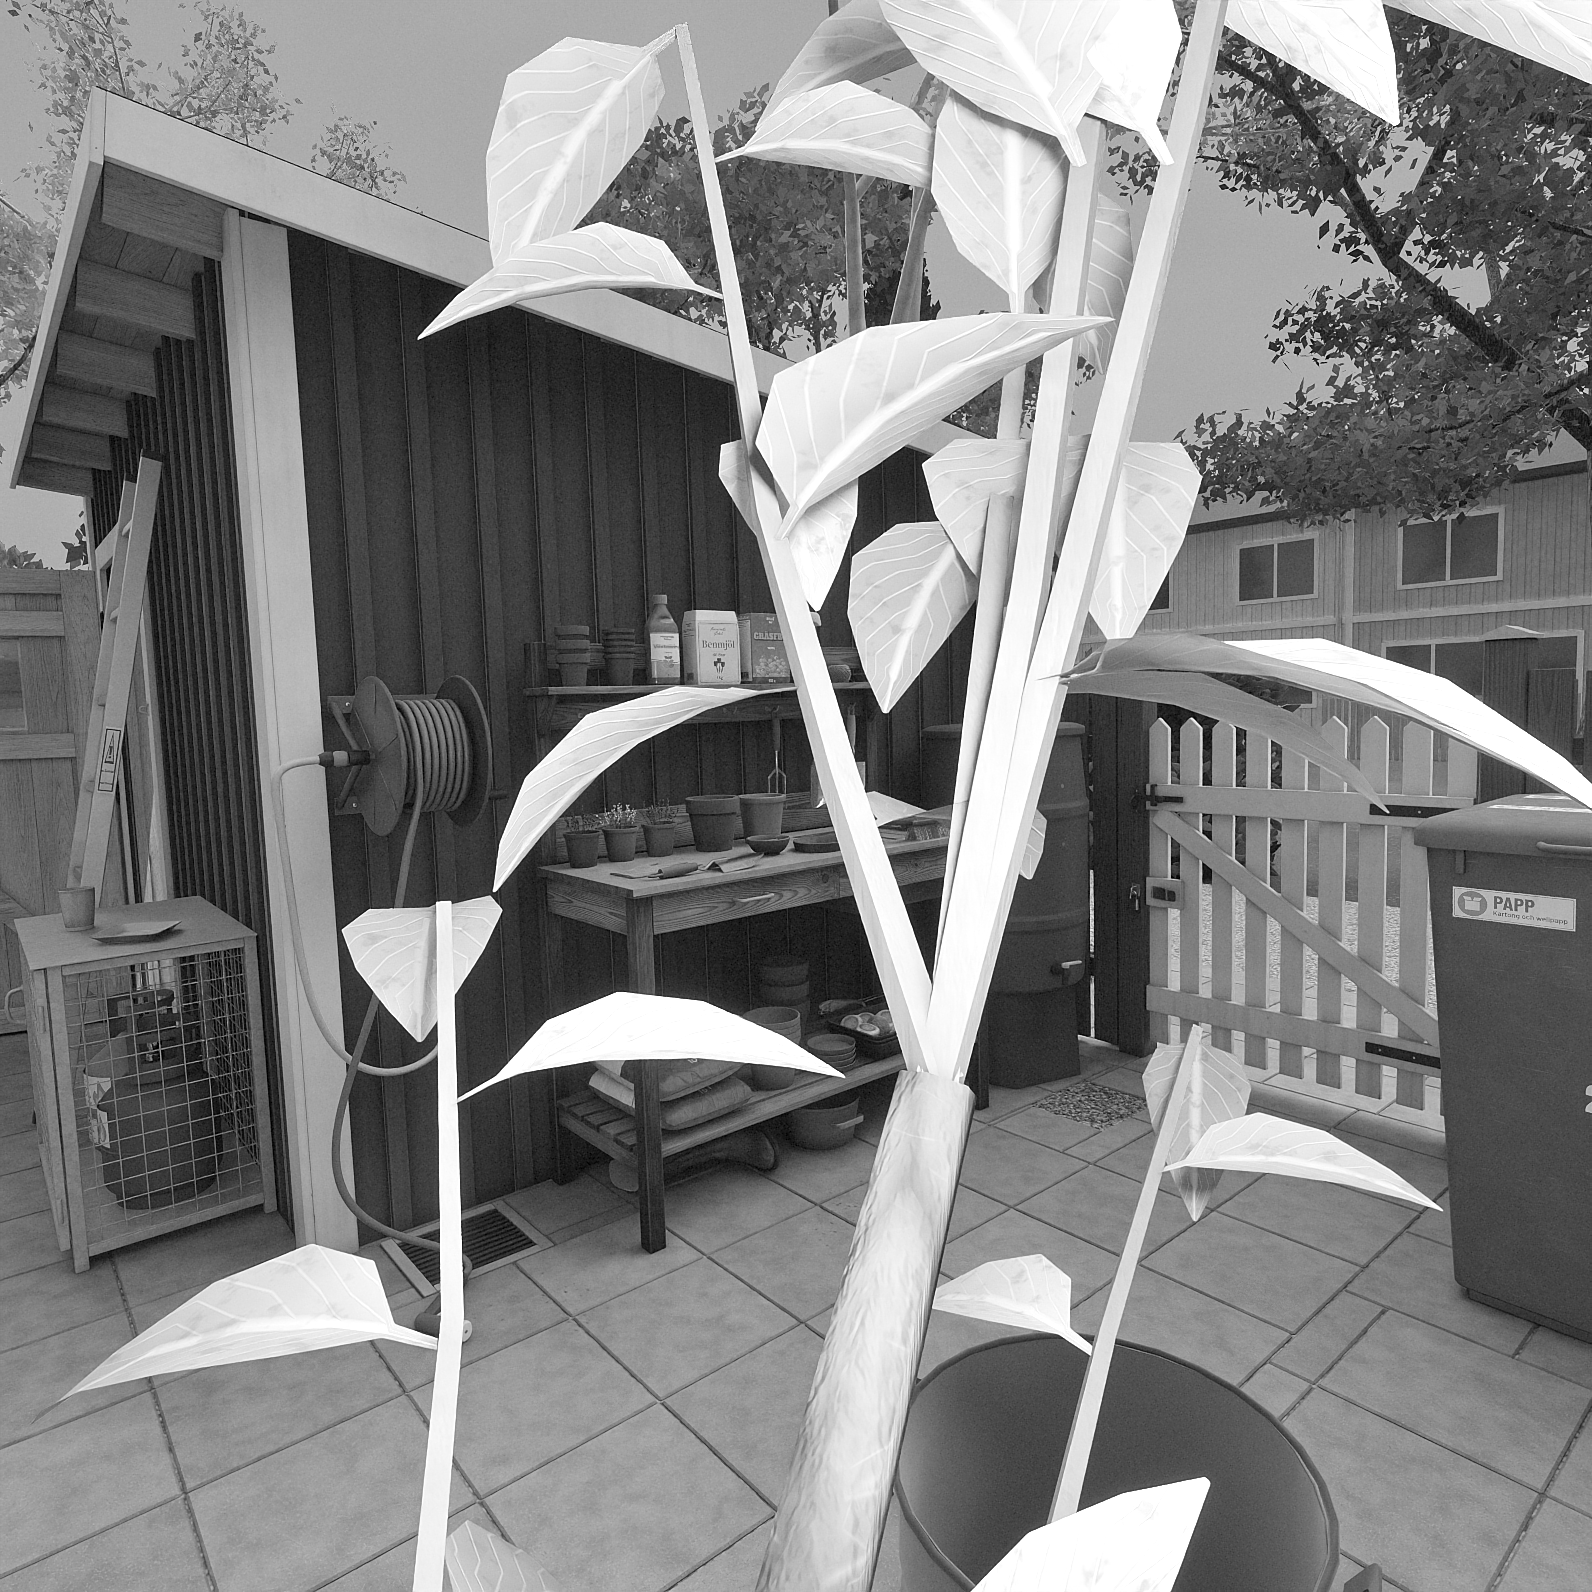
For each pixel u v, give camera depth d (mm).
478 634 2609
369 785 2280
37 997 2305
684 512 2997
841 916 3484
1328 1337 2000
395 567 2466
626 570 2880
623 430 2853
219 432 2487
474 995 2645
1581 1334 1962
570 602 2772
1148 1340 2006
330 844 2399
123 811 4405
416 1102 2559
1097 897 3652
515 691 2681
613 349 2822
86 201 2025
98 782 3006
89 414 3507
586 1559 1531
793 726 3278
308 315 2316
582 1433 1799
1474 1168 2063
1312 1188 2594
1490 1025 2005
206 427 2596
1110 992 3642
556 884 2623
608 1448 1759
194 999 3486
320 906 2348
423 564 2488
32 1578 1528
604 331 2581
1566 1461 1665
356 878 2440
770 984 3010
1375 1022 2981
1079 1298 2154
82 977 3002
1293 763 3104
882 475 3512
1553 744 2577
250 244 2194
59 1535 1608
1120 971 3603
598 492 2787
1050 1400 1287
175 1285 2313
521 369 2651
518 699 2687
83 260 2527
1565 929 1888
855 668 3389
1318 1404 1813
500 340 2611
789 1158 2860
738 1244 2413
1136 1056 3577
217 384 2466
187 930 2645
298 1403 1900
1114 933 3610
